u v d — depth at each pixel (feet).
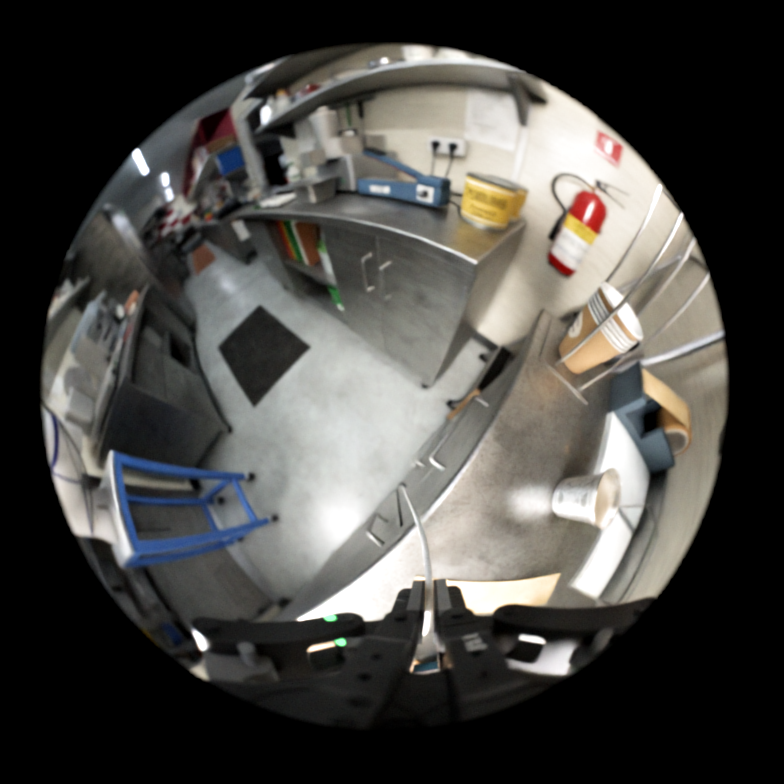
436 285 1.586
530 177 0.999
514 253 2.114
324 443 3.510
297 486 3.205
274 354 4.317
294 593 2.264
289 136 1.566
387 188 1.511
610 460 0.457
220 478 2.326
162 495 1.924
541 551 0.409
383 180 1.462
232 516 2.892
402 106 0.750
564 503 0.406
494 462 0.567
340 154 1.287
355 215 1.450
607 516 0.256
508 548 0.442
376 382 3.924
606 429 0.537
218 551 2.478
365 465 3.335
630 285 0.795
